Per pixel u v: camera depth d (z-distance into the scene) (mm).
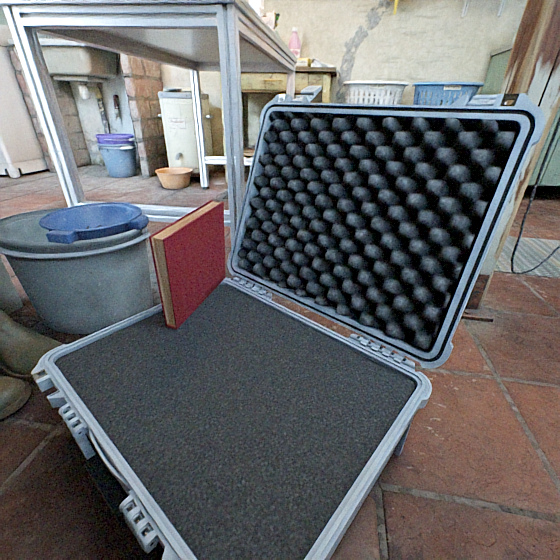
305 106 649
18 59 2289
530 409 653
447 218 512
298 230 686
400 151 553
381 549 443
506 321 925
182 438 415
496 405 661
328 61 2341
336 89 2417
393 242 551
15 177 2437
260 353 561
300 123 659
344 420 444
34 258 684
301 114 667
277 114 703
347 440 417
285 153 709
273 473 378
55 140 1008
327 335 604
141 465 383
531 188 2522
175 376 509
